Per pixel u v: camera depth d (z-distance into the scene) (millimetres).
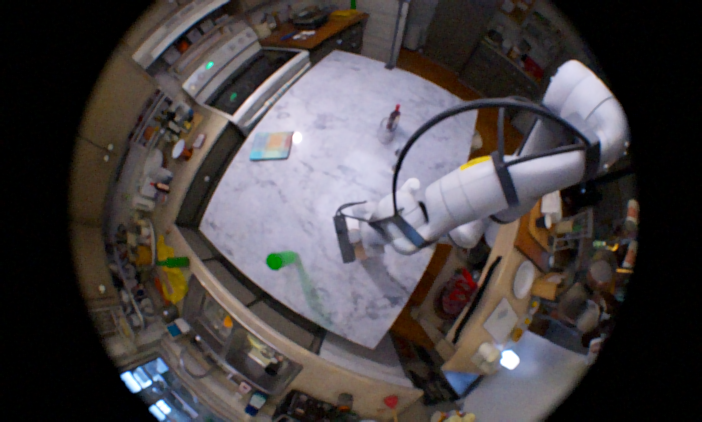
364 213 418
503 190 124
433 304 1253
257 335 582
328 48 1064
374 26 1207
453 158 771
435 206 190
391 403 463
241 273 911
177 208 708
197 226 971
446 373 1056
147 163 643
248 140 801
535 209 631
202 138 749
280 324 707
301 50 890
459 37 1301
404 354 992
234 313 602
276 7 748
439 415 308
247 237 711
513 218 217
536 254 605
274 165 770
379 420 462
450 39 1418
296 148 784
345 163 767
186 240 722
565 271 743
